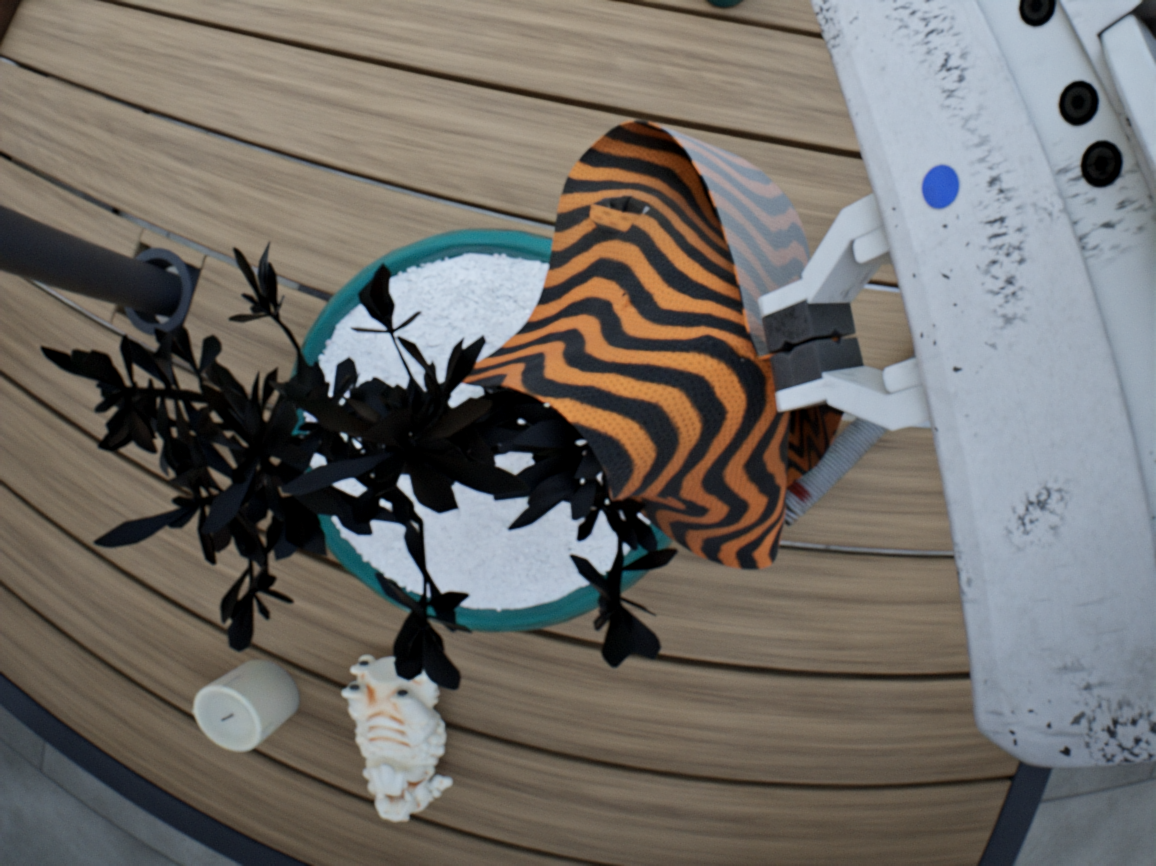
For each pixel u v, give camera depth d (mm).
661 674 310
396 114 510
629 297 198
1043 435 84
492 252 360
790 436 286
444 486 155
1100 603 62
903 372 120
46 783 611
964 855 196
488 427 206
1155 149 74
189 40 557
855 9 148
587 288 220
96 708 283
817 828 234
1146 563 60
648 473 154
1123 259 85
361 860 236
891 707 276
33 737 670
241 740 249
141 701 292
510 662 321
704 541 203
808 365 143
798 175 463
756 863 224
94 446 393
